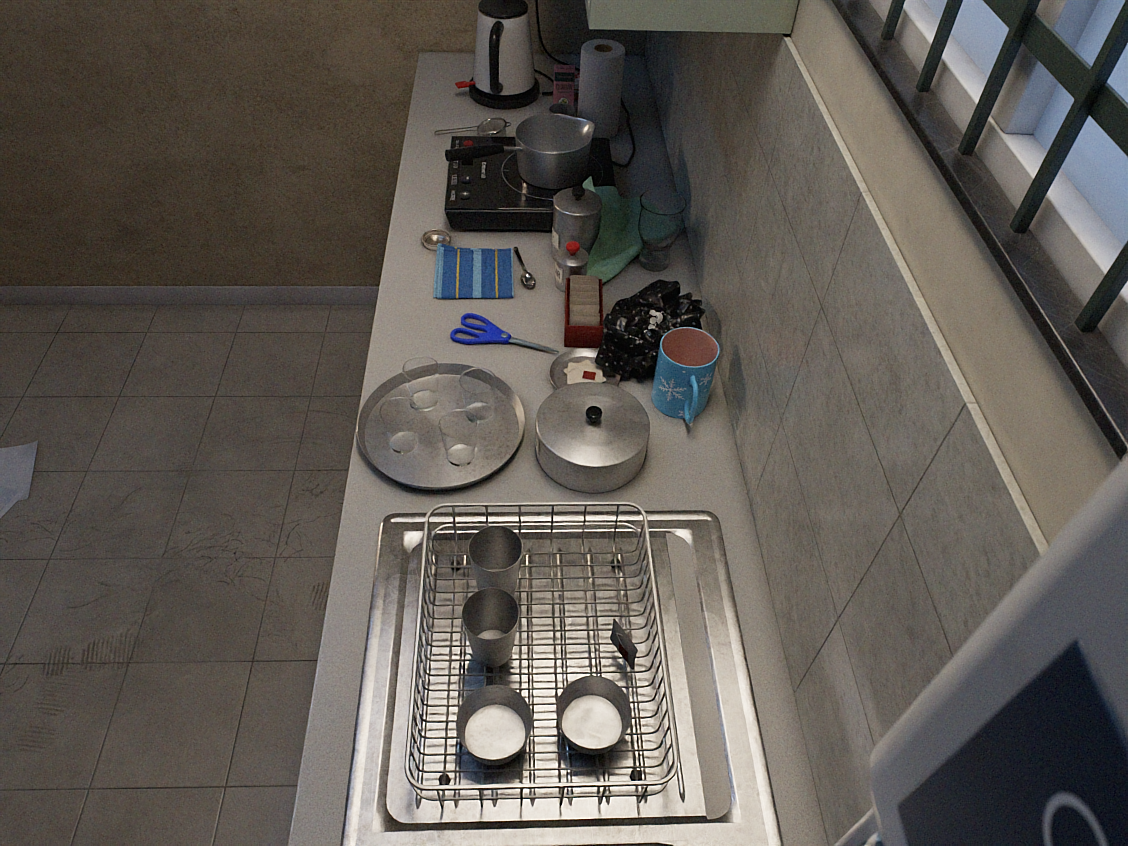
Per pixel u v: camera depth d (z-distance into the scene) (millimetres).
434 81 2151
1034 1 611
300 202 2609
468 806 974
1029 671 196
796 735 1039
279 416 2563
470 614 1056
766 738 1036
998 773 207
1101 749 170
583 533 1198
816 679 993
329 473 2423
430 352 1477
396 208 1767
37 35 2193
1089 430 530
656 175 1886
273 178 2542
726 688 1075
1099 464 521
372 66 2292
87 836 1754
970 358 671
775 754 1023
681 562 1203
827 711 957
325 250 2750
